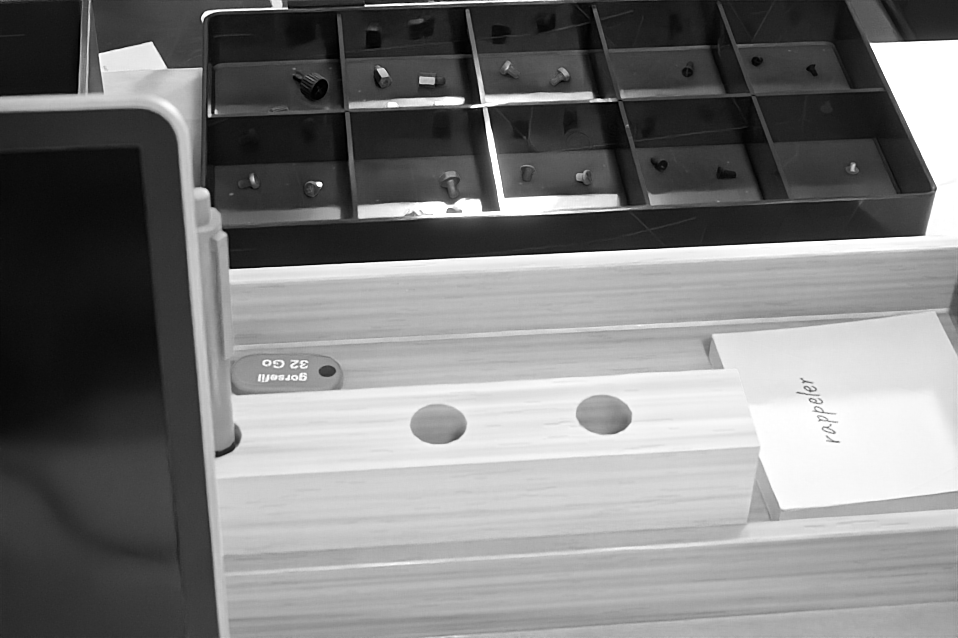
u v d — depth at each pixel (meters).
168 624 0.391
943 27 1.430
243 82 0.709
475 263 0.583
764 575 0.510
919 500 0.541
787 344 0.586
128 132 0.335
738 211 0.625
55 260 0.347
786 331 0.591
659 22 0.726
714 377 0.504
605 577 0.503
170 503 0.376
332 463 0.475
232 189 0.659
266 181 0.663
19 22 0.646
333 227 0.610
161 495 0.375
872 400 0.568
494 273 0.582
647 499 0.494
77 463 0.369
